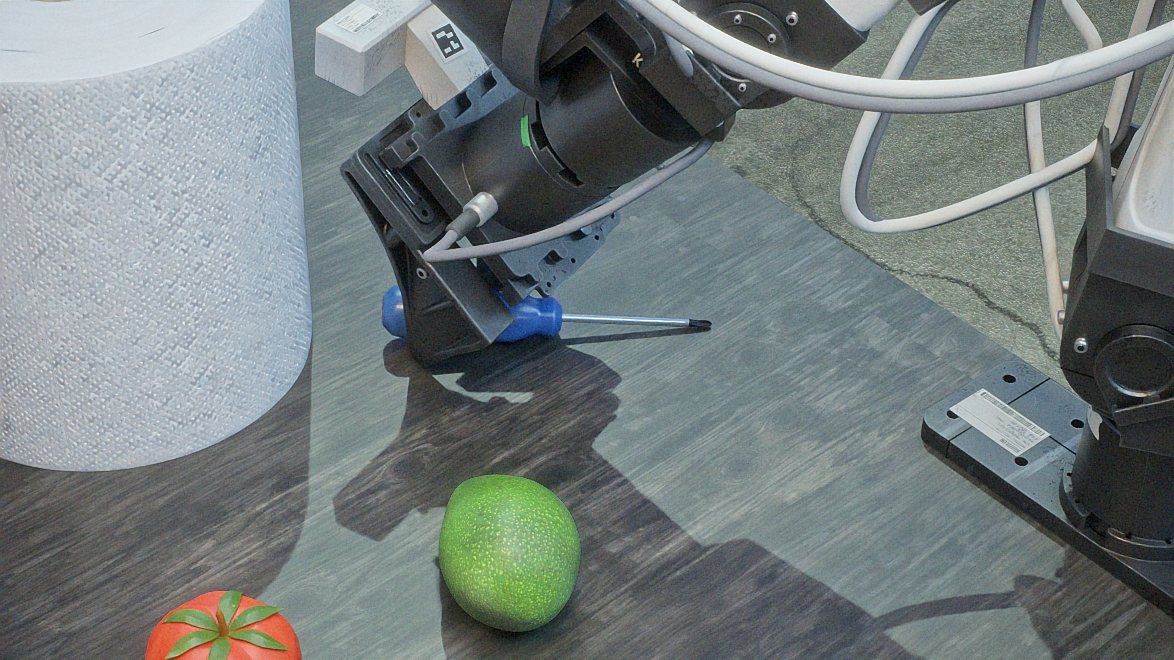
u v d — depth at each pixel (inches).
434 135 32.62
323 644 30.64
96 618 30.90
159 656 28.40
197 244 31.37
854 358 36.52
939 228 94.68
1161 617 31.67
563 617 31.24
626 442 34.51
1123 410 29.80
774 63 25.11
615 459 34.16
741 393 35.64
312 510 32.93
